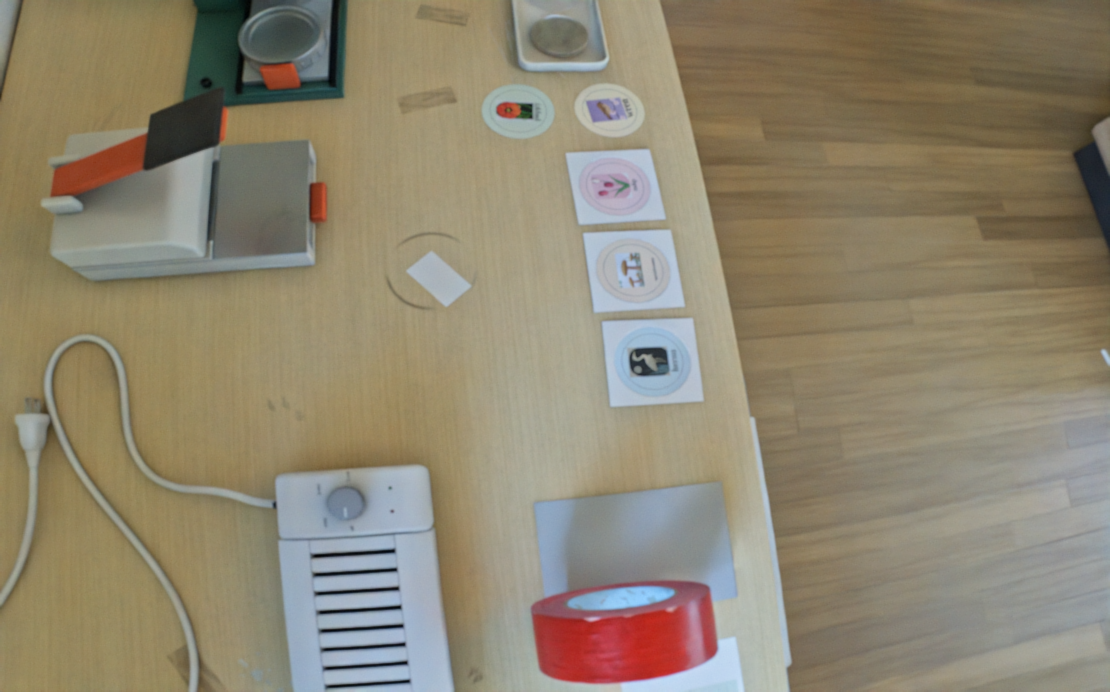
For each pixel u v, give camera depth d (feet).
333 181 1.948
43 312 1.720
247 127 1.963
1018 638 4.673
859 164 5.718
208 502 1.648
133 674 1.492
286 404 1.750
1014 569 4.836
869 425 5.023
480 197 1.993
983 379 5.280
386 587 1.482
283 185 1.807
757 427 4.902
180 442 1.681
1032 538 4.932
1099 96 6.539
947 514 4.898
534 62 2.147
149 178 1.614
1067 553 4.934
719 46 5.888
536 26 2.159
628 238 2.015
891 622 4.597
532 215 1.998
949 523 4.878
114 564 1.564
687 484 1.830
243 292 1.819
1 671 1.447
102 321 1.739
